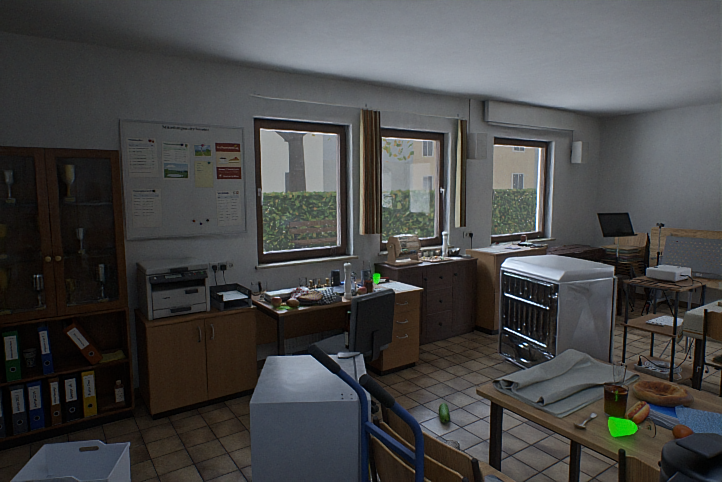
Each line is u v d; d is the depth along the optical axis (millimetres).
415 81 4494
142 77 3475
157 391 3264
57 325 3287
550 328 3801
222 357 3508
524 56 3640
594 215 7149
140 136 3493
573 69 4059
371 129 4572
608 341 3913
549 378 2155
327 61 3755
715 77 4394
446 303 4936
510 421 3266
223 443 3006
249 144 3984
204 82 3729
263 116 4031
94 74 3302
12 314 2885
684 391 1945
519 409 1901
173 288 3362
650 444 1636
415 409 3448
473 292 5159
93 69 3296
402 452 1306
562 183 6603
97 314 3422
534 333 3985
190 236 3760
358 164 4629
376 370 4093
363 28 2973
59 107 3204
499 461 2103
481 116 5554
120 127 3408
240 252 4025
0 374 2932
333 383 1884
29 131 3122
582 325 3793
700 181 6004
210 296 3661
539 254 5423
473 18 2805
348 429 1746
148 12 2680
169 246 3691
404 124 4910
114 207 3148
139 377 3596
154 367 3238
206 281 3438
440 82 4543
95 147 3345
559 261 4140
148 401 3316
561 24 2918
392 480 1511
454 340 4977
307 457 1750
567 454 2862
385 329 3407
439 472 1347
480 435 3085
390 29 2994
